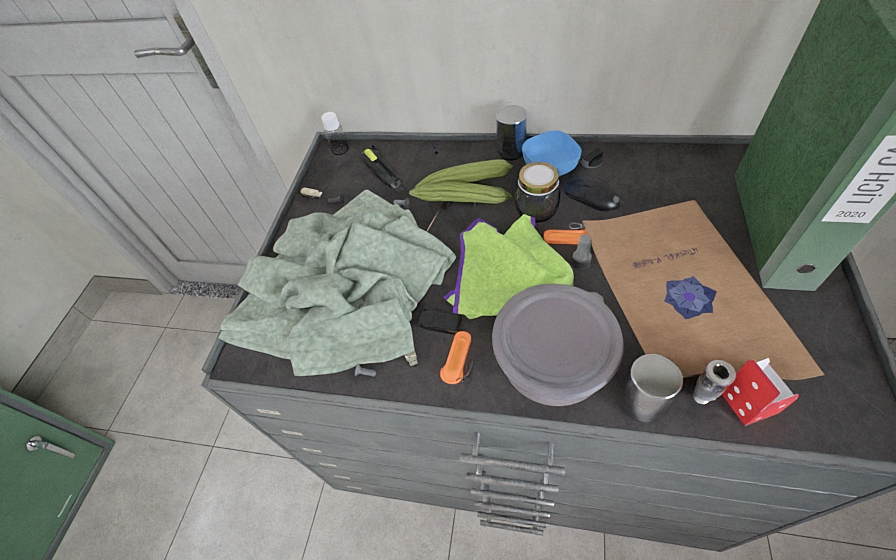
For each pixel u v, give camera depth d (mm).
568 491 929
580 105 953
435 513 1351
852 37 569
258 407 818
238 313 828
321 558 1319
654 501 882
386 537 1330
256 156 1311
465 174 928
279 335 788
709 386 608
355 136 1090
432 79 962
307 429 880
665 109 930
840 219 615
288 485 1444
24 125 1344
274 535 1367
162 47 1079
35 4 1057
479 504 977
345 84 1005
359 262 818
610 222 859
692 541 1113
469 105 996
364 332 782
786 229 690
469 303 773
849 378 654
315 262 848
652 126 964
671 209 861
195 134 1297
